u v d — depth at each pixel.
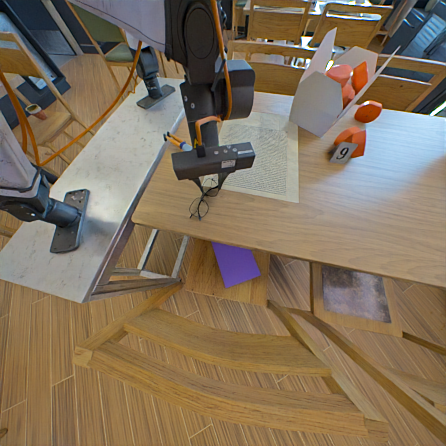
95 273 0.305
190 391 0.166
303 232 0.328
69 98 1.916
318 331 0.863
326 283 0.548
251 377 0.781
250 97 0.206
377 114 0.452
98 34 1.241
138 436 0.690
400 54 1.637
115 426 0.704
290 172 0.397
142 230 1.131
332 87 0.335
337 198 0.364
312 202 0.360
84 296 0.287
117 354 0.185
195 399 0.163
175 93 0.582
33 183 0.227
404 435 0.682
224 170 0.195
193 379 0.182
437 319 0.877
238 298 0.533
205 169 0.184
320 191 0.373
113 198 0.379
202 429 0.701
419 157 0.422
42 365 0.800
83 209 0.358
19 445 0.674
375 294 0.530
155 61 0.458
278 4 0.879
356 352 0.297
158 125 0.499
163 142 0.463
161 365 0.190
